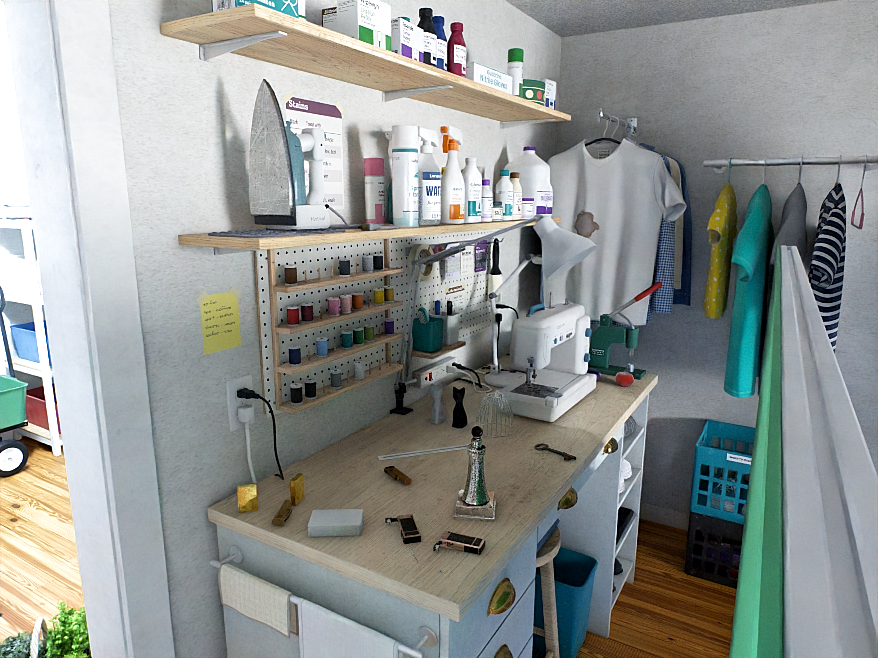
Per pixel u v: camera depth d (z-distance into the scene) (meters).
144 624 1.160
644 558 2.561
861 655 0.138
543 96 1.993
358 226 1.298
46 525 2.791
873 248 2.239
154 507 1.150
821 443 0.257
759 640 0.133
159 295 1.128
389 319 1.677
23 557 2.543
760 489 0.225
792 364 0.356
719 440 2.641
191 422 1.221
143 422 1.110
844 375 2.358
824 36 2.201
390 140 1.607
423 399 1.932
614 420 1.758
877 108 2.161
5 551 2.585
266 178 1.163
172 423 1.183
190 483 1.235
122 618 1.136
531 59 2.432
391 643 0.991
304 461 1.474
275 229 1.235
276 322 1.344
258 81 1.270
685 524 2.771
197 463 1.245
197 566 1.274
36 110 0.974
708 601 2.289
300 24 1.036
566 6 2.244
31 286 3.323
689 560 2.432
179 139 1.128
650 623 2.169
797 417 0.269
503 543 1.128
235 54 1.213
